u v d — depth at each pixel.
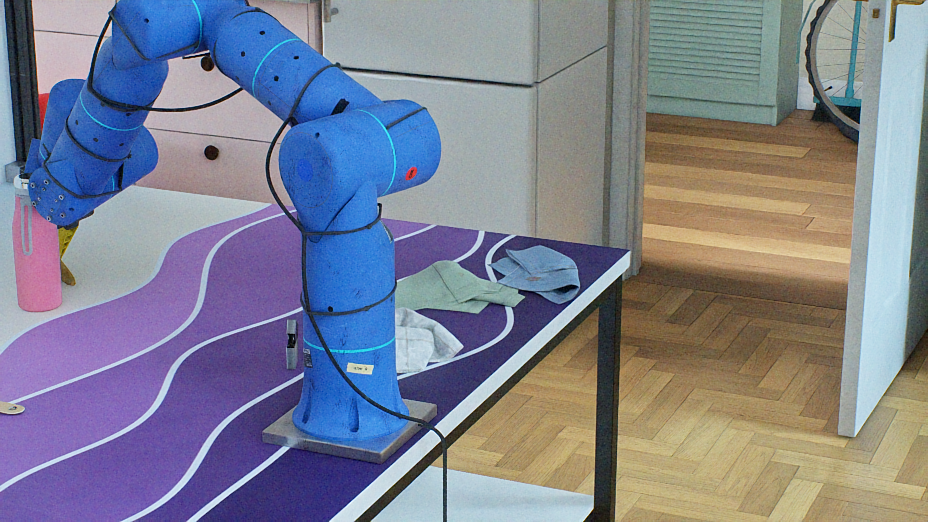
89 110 2.669
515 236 3.320
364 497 2.306
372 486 2.325
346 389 2.400
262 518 2.226
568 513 3.336
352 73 4.761
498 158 4.656
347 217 2.324
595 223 5.168
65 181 2.756
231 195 5.031
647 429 4.269
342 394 2.402
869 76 3.951
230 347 2.781
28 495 2.287
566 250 3.241
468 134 4.671
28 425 2.497
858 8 6.973
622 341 4.823
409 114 2.386
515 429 4.269
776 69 6.973
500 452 4.145
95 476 2.340
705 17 7.041
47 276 2.913
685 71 7.129
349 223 2.327
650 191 6.191
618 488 3.965
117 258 3.196
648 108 7.273
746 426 4.287
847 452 4.146
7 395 2.599
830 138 6.881
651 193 6.168
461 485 3.449
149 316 2.913
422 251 3.235
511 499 3.392
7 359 2.733
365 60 4.731
